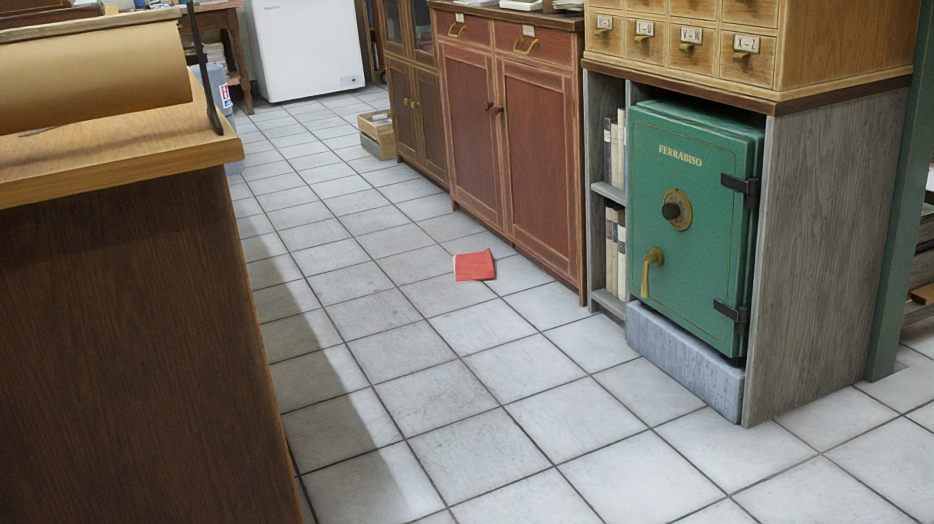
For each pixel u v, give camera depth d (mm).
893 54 1612
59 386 1171
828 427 1830
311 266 2986
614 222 2269
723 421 1889
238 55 5427
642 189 1970
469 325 2448
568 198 2401
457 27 2873
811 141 1598
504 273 2778
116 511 1285
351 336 2448
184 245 1178
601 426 1915
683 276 1897
